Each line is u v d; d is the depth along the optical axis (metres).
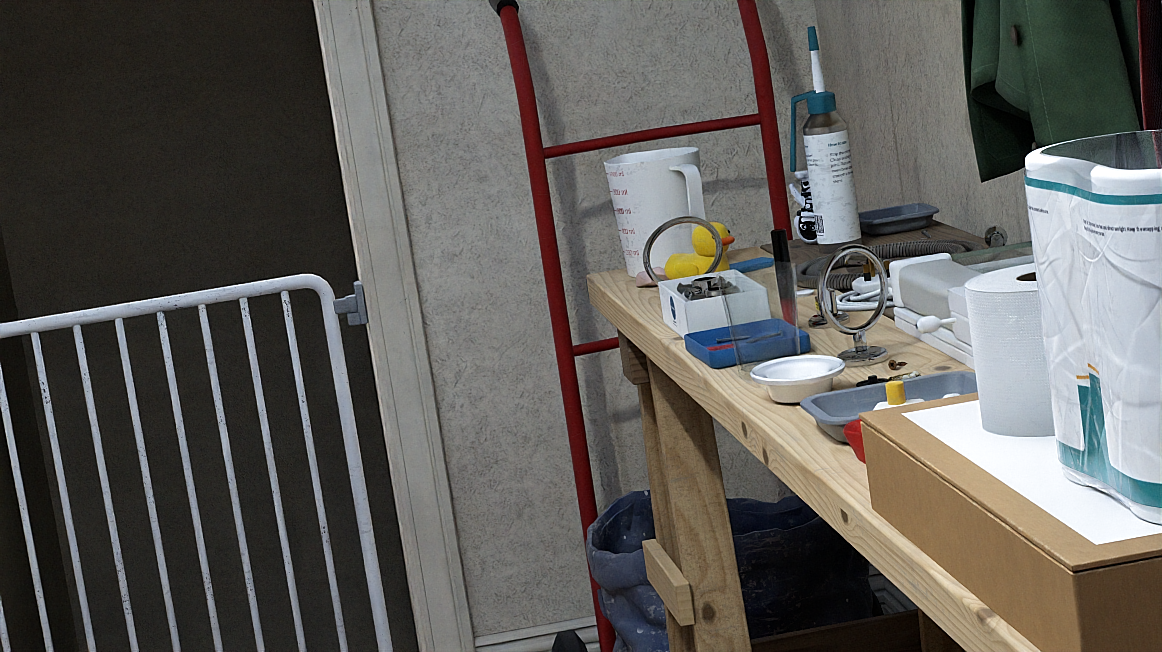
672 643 3.375
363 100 3.915
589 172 3.994
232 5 8.086
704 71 3.997
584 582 4.081
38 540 7.606
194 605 8.325
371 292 3.959
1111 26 2.389
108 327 8.169
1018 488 1.654
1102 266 1.519
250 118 8.141
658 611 3.603
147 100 8.090
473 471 4.032
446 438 4.019
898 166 3.663
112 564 8.272
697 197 3.198
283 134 8.162
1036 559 1.537
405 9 3.922
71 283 8.134
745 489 4.096
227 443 4.000
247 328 3.980
